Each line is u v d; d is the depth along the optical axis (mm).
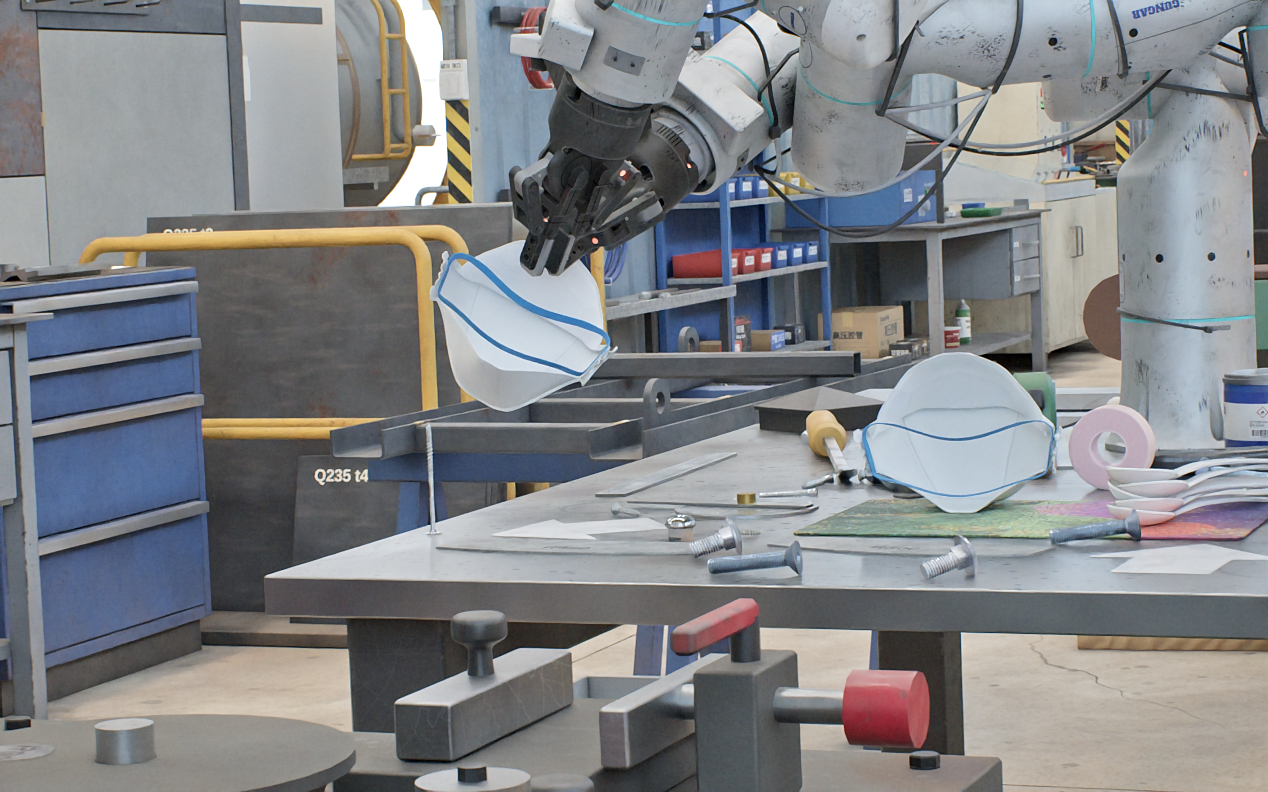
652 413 4837
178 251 7678
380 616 2215
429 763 1357
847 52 2366
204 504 7100
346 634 7131
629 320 11260
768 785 1354
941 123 15145
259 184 10890
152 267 7107
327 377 7497
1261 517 2333
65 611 6607
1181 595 1996
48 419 6565
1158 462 2629
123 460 6833
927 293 13694
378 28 16256
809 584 2097
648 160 2596
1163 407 2821
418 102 16452
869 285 13980
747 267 11627
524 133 10377
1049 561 2160
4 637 6397
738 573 2163
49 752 1267
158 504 6973
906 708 1329
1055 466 2664
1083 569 2116
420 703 1357
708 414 5170
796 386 5535
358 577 2221
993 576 2100
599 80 2385
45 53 7600
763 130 2657
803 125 2645
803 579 2122
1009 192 14223
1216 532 2260
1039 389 2879
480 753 1374
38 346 6516
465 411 5355
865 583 2092
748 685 1340
